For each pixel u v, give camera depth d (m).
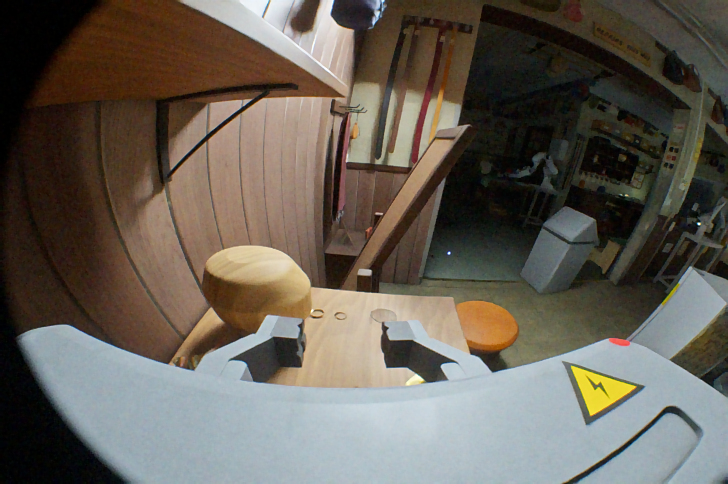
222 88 0.159
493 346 0.826
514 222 3.542
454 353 0.070
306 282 0.289
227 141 0.324
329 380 0.255
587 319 1.572
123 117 0.106
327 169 1.037
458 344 0.358
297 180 0.712
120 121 0.104
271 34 0.077
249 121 0.370
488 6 0.845
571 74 2.469
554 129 3.877
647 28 0.794
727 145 1.340
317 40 0.489
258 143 0.431
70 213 0.068
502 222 3.655
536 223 3.482
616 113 2.991
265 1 0.203
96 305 0.093
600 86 2.526
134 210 0.160
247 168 0.415
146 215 0.181
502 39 1.902
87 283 0.087
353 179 1.370
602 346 0.062
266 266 0.246
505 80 3.612
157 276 0.201
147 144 0.157
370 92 1.120
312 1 0.336
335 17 0.403
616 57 0.998
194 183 0.267
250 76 0.133
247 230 0.459
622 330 1.429
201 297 0.298
